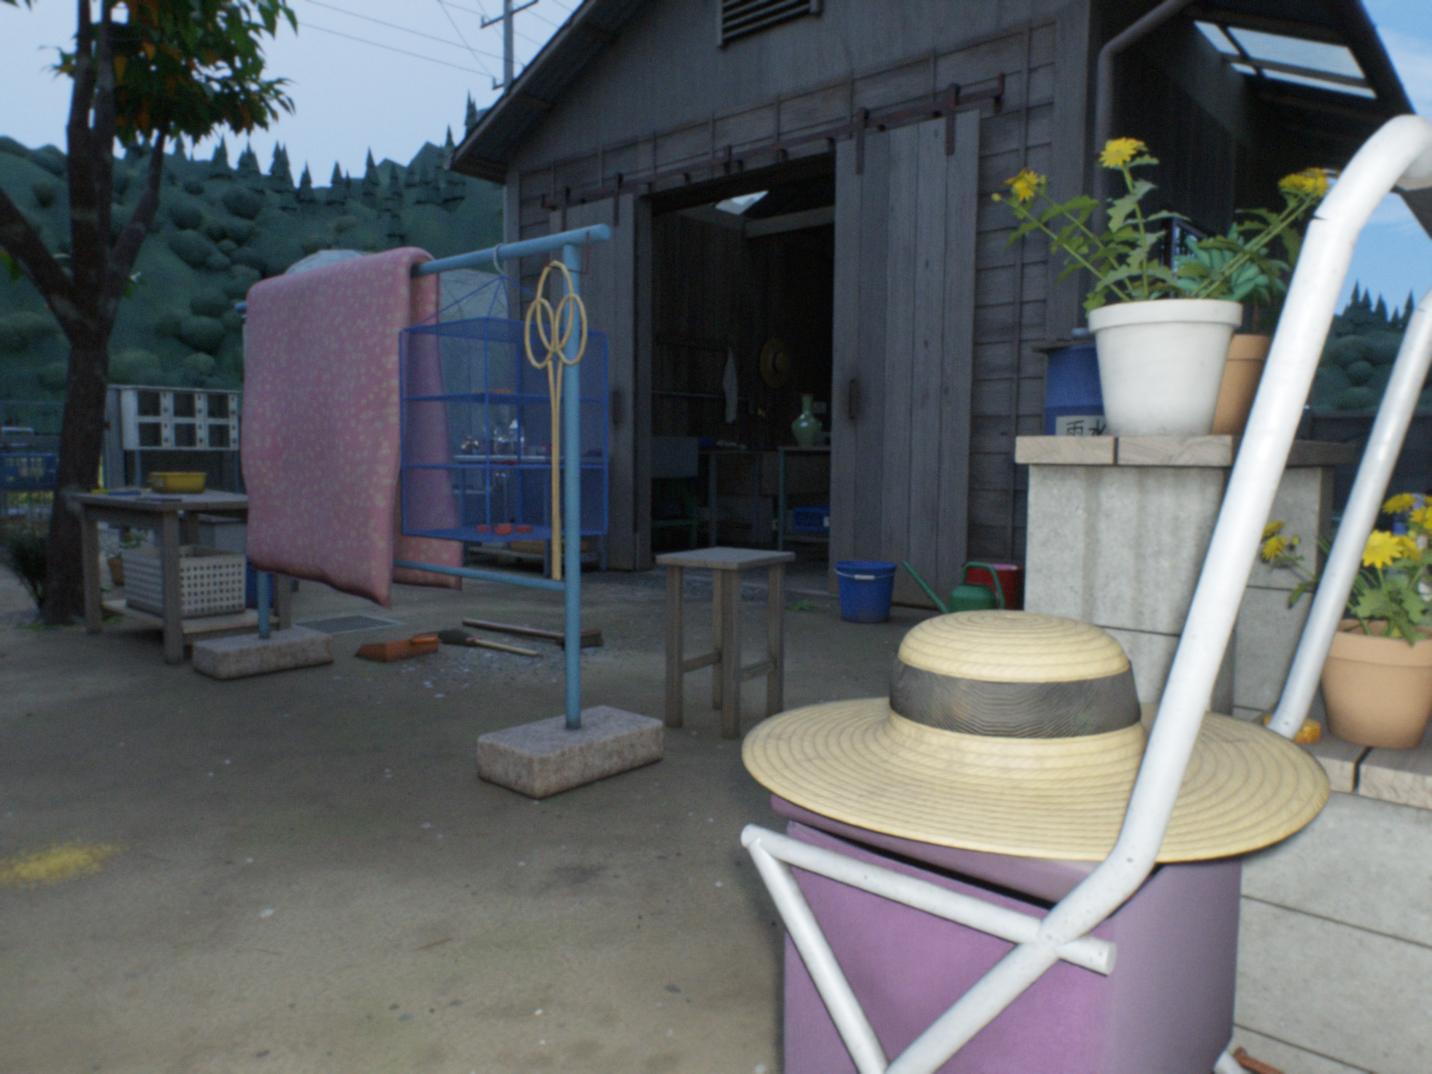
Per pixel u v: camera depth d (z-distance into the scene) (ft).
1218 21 15.935
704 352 26.438
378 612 14.586
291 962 4.601
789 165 17.077
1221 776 2.337
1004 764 2.328
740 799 6.825
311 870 5.610
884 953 2.275
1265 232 3.585
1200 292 4.162
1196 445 3.205
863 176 15.523
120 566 17.100
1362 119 18.796
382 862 5.728
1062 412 12.256
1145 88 15.120
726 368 26.867
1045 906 3.167
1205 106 17.506
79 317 13.255
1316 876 3.164
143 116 16.071
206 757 7.650
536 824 6.333
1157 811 1.759
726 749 7.976
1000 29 14.172
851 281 15.782
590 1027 4.102
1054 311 13.856
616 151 19.530
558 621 13.955
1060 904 1.908
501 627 12.976
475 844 6.002
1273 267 3.443
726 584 8.179
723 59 17.607
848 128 15.705
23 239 12.528
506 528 7.593
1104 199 12.756
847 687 10.140
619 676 10.548
